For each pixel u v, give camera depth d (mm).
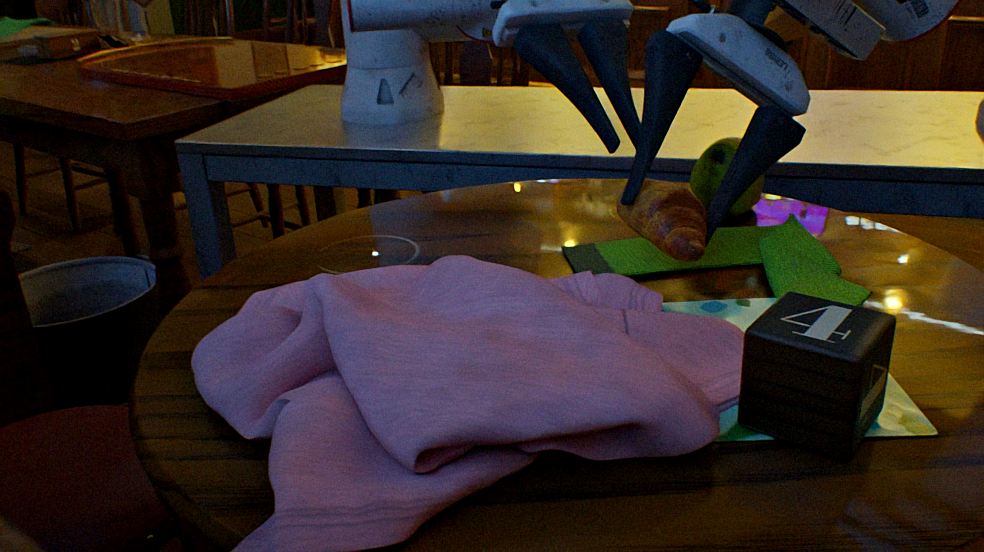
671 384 426
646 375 427
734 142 729
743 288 629
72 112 1356
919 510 397
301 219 2841
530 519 404
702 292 626
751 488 417
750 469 431
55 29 2487
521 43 683
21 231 3130
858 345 416
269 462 410
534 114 1176
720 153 726
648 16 3912
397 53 1147
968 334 549
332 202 1501
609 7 711
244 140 1117
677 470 433
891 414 468
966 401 478
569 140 1038
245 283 682
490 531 397
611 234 744
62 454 972
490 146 1030
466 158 1019
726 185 647
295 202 2785
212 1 2865
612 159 967
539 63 683
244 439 477
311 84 1492
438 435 397
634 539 388
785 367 431
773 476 425
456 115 1194
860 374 409
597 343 455
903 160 897
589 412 407
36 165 4000
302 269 704
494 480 423
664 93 611
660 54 608
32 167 3969
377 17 834
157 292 1459
